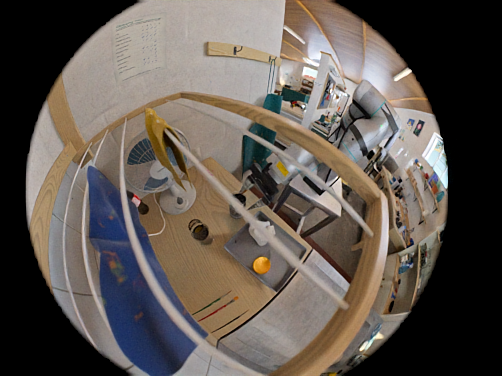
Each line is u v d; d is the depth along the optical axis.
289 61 4.182
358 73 1.227
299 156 0.344
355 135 0.216
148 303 0.059
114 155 0.337
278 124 0.144
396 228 0.468
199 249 0.453
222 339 0.223
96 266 0.107
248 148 1.005
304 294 0.343
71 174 0.113
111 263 0.059
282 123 0.139
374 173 2.133
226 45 0.287
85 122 0.145
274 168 0.370
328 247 1.246
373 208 0.078
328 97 1.218
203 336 0.080
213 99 0.207
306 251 0.453
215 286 0.369
